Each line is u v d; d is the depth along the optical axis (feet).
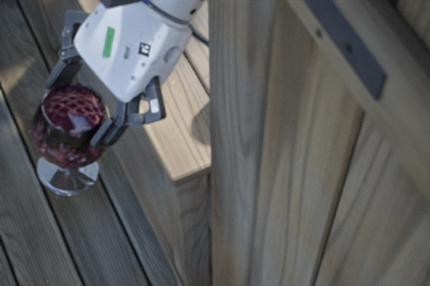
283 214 2.353
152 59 2.558
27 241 6.526
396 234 1.621
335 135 1.720
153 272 6.385
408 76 1.219
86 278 6.359
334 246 2.025
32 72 7.433
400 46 1.220
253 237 2.879
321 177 1.911
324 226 2.037
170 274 6.376
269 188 2.385
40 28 7.710
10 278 6.358
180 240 4.585
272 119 2.092
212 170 3.044
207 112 3.807
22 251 6.480
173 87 3.885
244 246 3.042
